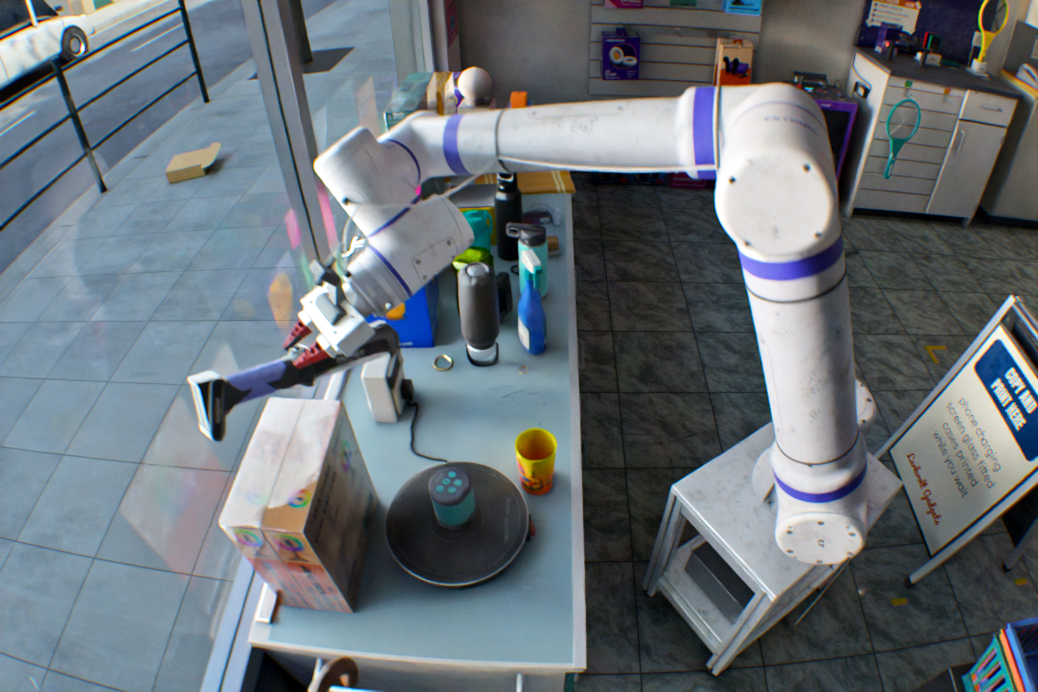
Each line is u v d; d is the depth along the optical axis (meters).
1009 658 0.888
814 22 2.753
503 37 2.914
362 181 0.812
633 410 2.087
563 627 0.989
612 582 1.611
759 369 2.225
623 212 3.091
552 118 0.820
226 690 0.903
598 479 1.876
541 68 3.027
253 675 0.964
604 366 2.251
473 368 1.470
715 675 1.374
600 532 1.733
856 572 1.583
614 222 3.015
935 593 1.501
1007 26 2.591
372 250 0.865
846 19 2.719
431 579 1.011
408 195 0.854
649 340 2.355
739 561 1.104
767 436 1.324
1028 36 2.594
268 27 1.068
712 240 2.893
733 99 0.712
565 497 1.193
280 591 0.959
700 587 1.434
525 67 3.025
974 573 1.531
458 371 1.463
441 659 0.945
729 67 2.818
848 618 1.478
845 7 2.676
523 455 1.196
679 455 1.937
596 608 1.554
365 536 1.097
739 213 0.612
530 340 1.468
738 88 0.724
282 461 0.895
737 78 2.860
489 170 0.903
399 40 2.551
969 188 2.874
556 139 0.819
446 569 1.026
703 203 3.171
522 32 2.894
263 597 0.999
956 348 2.292
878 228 3.019
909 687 1.306
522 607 1.018
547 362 1.482
